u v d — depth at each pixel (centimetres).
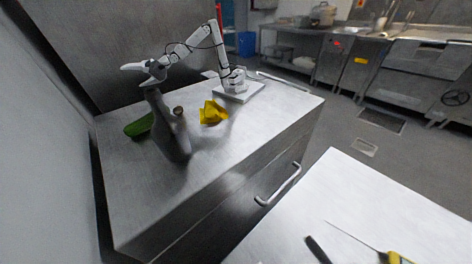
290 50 372.8
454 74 158.5
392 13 225.8
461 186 134.6
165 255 36.7
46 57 60.7
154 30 71.8
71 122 50.2
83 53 60.7
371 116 215.3
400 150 167.5
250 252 32.4
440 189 133.1
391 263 29.1
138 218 28.9
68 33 55.9
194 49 87.9
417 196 40.4
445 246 32.3
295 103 58.8
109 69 68.0
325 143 178.7
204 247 50.7
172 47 80.1
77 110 60.9
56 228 24.3
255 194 59.2
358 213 37.6
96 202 38.8
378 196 40.7
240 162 39.1
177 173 36.2
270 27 305.7
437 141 176.1
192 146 42.9
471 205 122.4
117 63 68.8
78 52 59.7
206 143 43.6
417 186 135.7
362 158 160.7
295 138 58.6
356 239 32.7
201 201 35.7
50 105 43.4
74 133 48.0
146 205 30.7
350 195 41.1
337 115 220.1
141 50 72.2
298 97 62.3
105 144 44.5
